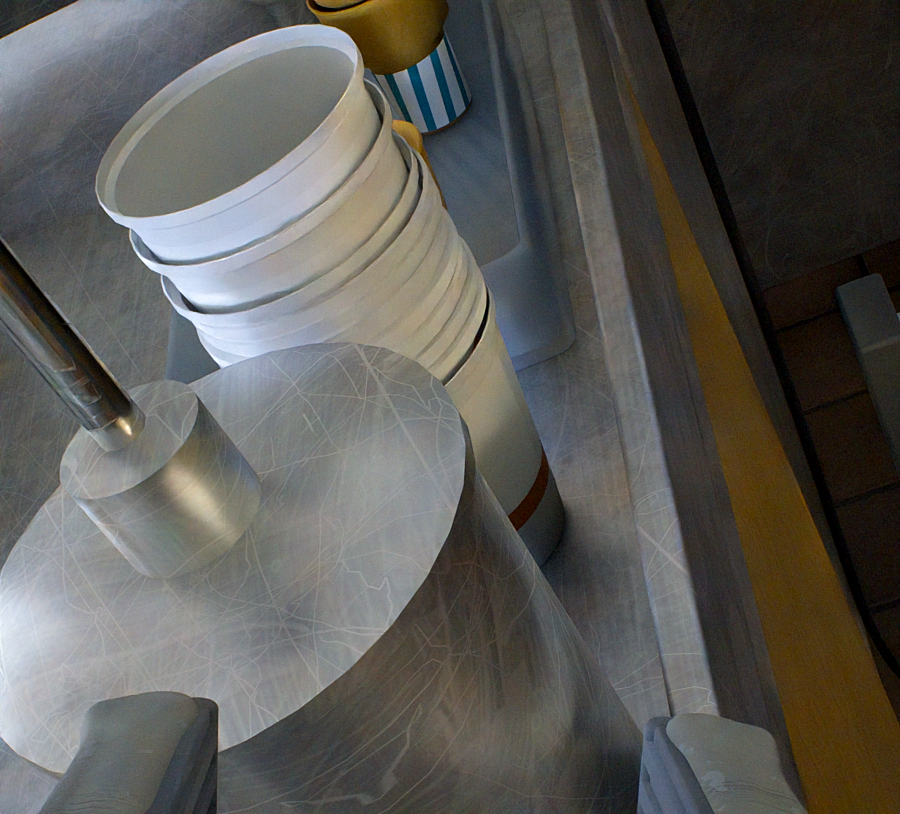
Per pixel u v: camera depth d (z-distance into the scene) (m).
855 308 1.280
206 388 0.362
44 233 0.840
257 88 0.452
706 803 0.146
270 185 0.390
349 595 0.295
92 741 0.153
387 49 0.680
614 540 0.508
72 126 1.021
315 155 0.396
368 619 0.293
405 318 0.428
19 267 0.282
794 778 0.446
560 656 0.350
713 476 0.516
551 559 0.515
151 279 0.756
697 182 1.250
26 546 0.352
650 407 0.436
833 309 1.898
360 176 0.404
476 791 0.327
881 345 1.243
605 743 0.366
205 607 0.309
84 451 0.313
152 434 0.306
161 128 0.448
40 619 0.331
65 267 0.803
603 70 0.648
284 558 0.308
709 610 0.398
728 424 0.662
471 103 0.724
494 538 0.328
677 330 0.570
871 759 0.786
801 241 1.689
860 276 1.913
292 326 0.419
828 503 1.260
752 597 0.503
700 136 1.023
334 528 0.308
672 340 0.540
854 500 1.688
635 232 0.546
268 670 0.291
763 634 0.497
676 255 0.705
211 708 0.163
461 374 0.447
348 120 0.402
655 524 0.405
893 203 1.660
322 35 0.433
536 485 0.497
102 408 0.300
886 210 1.666
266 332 0.421
